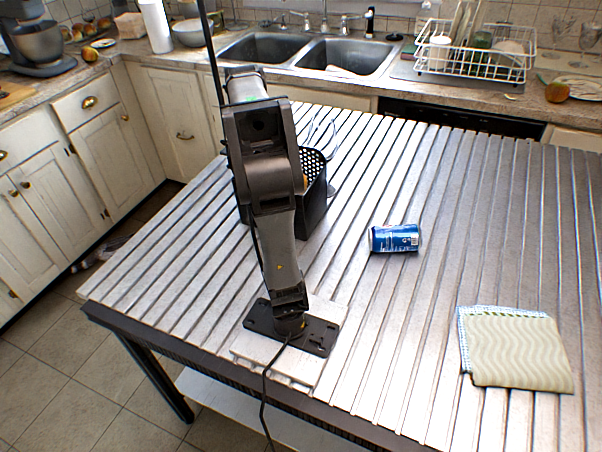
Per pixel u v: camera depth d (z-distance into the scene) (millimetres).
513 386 672
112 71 1932
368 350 750
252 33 2005
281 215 532
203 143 2114
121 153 2095
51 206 1802
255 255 945
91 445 1448
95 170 1968
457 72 1514
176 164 2328
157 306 851
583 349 725
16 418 1533
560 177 1100
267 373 727
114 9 2281
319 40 1862
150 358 1149
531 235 943
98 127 1919
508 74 1425
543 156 1179
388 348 750
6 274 1677
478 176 1122
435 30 1644
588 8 1520
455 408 673
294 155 485
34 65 1761
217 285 885
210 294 867
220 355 759
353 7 1892
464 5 1698
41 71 1707
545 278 848
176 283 895
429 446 624
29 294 1802
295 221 930
